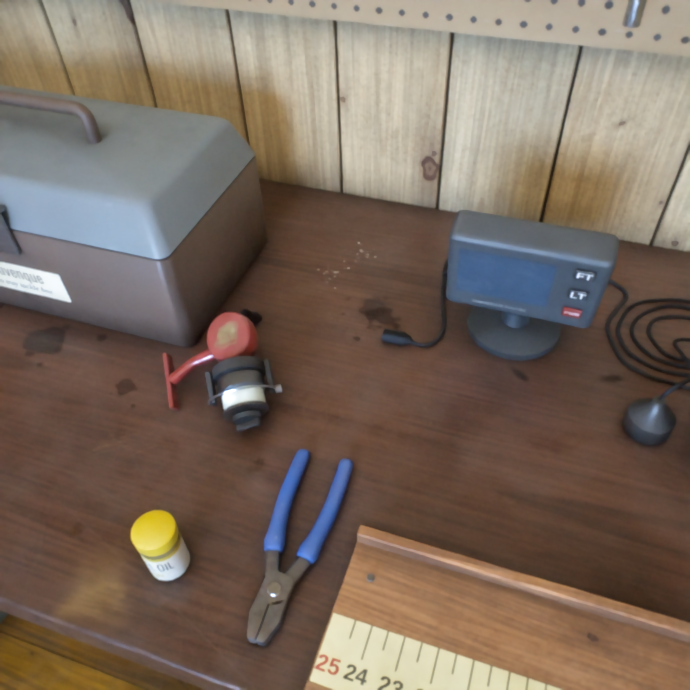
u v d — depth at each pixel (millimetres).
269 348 697
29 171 629
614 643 468
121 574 525
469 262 621
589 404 634
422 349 690
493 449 600
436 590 498
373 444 607
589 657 462
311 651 480
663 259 784
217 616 500
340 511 560
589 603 475
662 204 765
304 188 911
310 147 869
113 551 539
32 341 713
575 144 748
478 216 607
